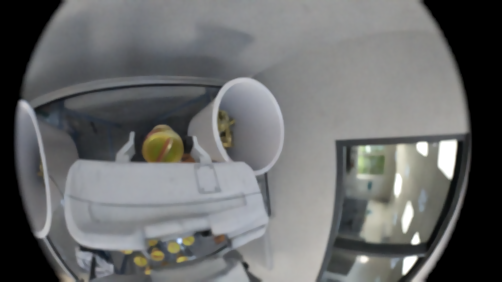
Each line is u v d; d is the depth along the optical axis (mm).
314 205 732
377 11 169
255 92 437
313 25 382
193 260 99
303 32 440
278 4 287
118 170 83
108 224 54
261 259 1068
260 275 1313
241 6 296
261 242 1019
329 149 635
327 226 666
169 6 230
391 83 332
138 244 57
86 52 202
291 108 766
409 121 294
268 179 806
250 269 1467
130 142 114
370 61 382
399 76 288
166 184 102
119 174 82
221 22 364
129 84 345
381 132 418
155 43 376
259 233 125
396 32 204
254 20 372
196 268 60
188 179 117
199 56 570
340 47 471
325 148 652
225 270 66
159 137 135
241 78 348
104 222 54
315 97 645
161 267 70
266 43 536
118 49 304
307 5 275
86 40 156
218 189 126
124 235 52
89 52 214
